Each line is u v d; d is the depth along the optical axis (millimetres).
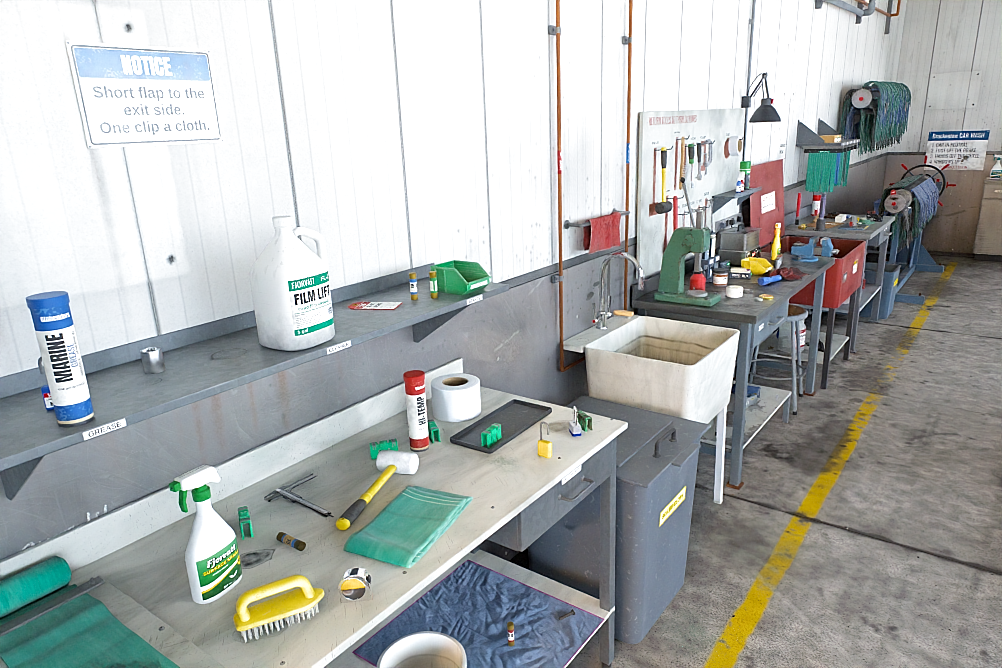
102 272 1461
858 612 2578
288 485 1793
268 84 1705
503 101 2451
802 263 4160
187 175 1575
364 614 1321
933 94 8369
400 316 1802
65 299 1156
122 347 1508
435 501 1675
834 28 5872
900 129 7179
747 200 4734
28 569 1387
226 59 1610
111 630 1274
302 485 1803
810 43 5376
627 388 2861
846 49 6312
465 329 2468
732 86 4199
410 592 1383
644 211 3412
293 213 1817
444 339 2383
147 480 1606
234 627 1301
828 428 4053
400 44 2028
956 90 8229
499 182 2501
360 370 2089
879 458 3690
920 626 2501
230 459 1762
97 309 1463
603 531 2205
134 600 1388
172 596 1395
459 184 2327
